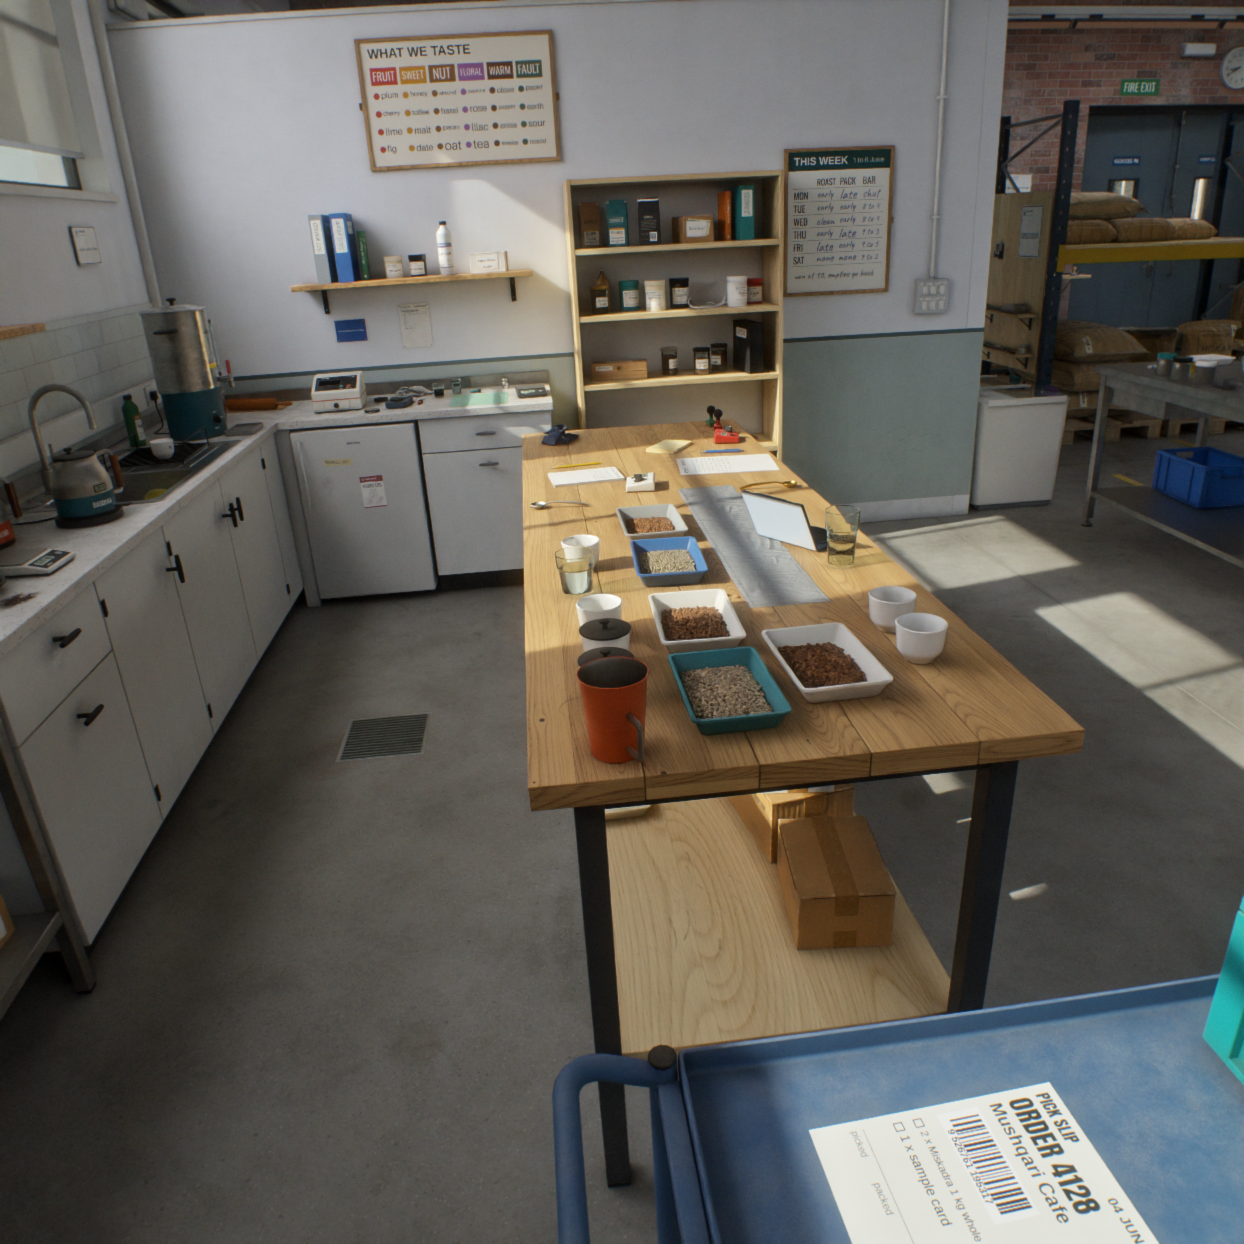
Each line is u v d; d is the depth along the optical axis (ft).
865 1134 2.369
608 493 8.593
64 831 6.924
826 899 5.773
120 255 13.185
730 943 6.021
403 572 14.533
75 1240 5.259
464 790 9.572
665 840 7.079
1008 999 6.629
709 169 14.629
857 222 15.132
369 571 14.469
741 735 4.429
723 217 14.368
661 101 14.185
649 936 6.122
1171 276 30.983
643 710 4.216
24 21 11.288
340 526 14.150
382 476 13.928
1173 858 7.947
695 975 5.777
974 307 15.892
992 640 12.228
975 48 14.329
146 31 13.100
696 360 14.930
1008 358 23.064
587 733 4.523
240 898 8.127
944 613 5.641
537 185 14.462
